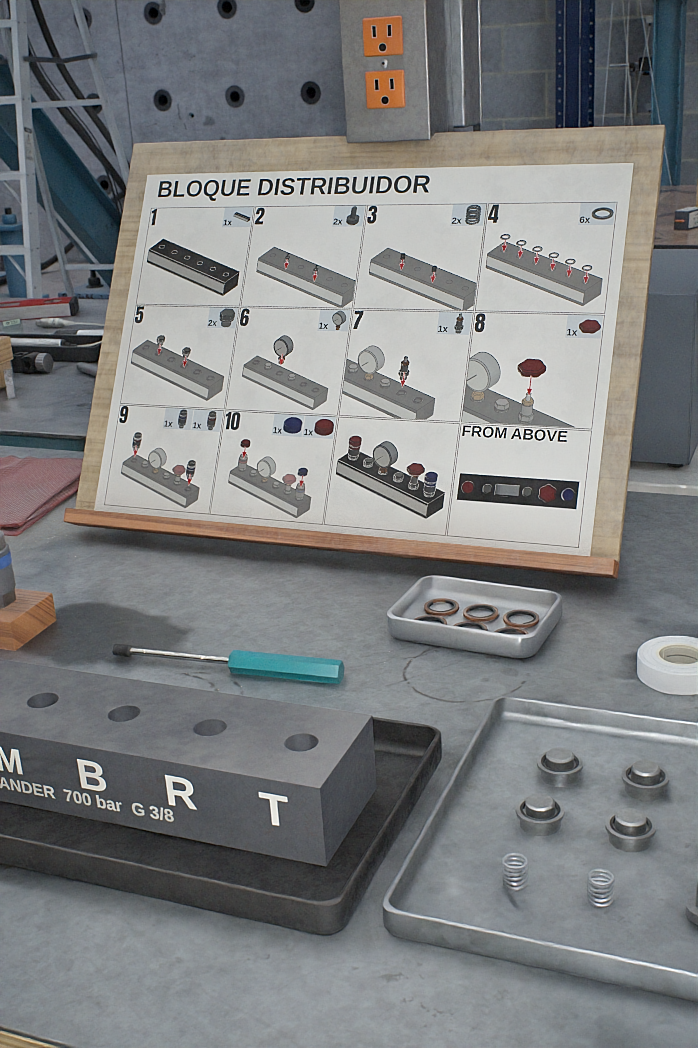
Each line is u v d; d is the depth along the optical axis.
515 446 0.909
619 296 0.899
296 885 0.580
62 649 0.836
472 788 0.646
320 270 0.988
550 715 0.701
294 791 0.580
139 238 1.055
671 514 1.000
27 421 1.380
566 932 0.538
